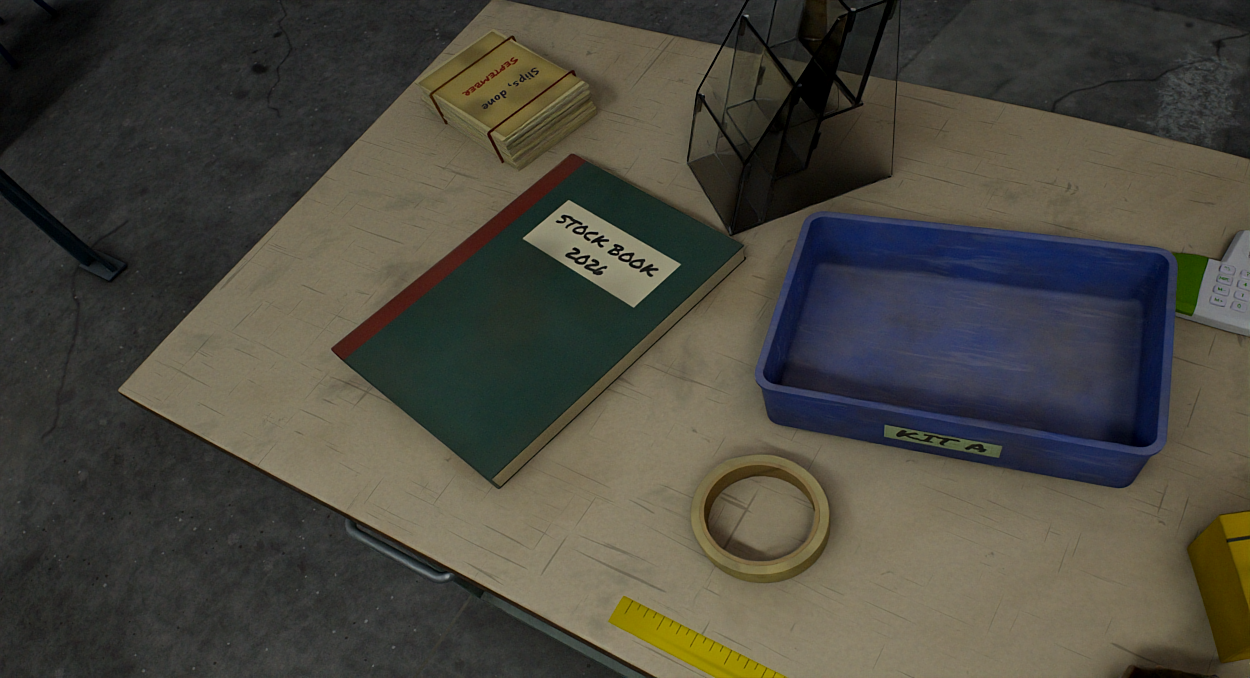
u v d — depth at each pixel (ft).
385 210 3.032
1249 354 2.210
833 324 2.457
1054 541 2.053
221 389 2.731
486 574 2.253
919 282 2.483
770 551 2.156
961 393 2.279
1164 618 1.916
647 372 2.493
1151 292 2.246
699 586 2.140
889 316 2.440
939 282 2.469
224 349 2.817
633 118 3.065
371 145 3.225
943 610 2.014
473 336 2.582
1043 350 2.305
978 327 2.374
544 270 2.672
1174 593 1.941
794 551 2.067
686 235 2.648
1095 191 2.561
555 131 3.037
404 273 2.860
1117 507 2.069
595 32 3.351
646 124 3.037
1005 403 2.244
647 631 2.103
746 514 2.216
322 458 2.529
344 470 2.495
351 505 2.430
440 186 3.049
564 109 2.990
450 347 2.575
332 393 2.648
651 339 2.510
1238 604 1.733
